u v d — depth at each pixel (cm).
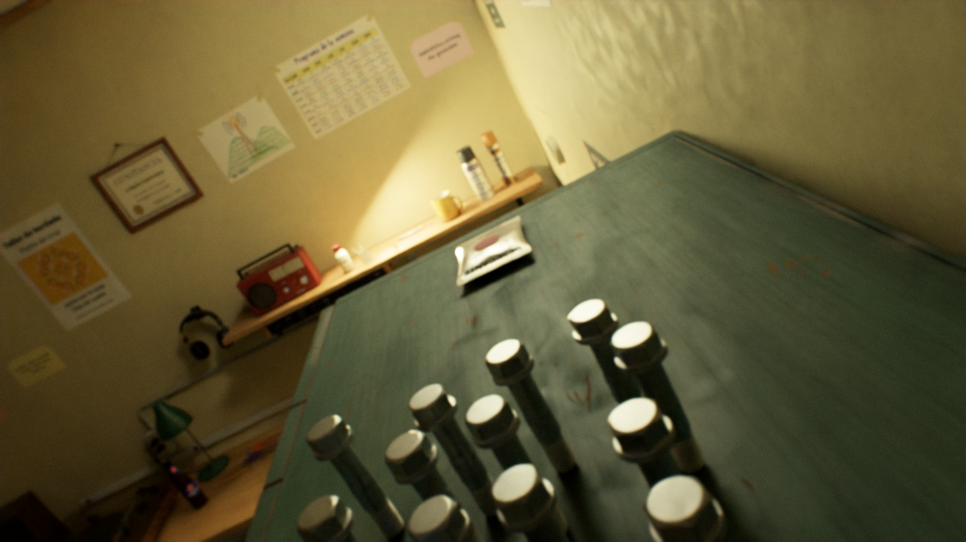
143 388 274.3
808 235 40.4
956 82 27.5
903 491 23.5
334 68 237.2
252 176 248.1
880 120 33.9
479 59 240.6
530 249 56.9
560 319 45.7
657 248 48.1
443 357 48.9
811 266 37.5
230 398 279.5
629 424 21.9
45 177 241.6
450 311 55.6
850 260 36.3
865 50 32.3
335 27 232.6
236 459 275.8
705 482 27.8
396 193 255.2
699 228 47.7
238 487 254.2
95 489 289.1
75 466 284.3
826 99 37.9
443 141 249.8
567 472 32.2
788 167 47.3
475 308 53.8
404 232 257.6
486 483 31.3
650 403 22.3
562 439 31.7
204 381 275.7
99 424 278.3
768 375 31.6
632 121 86.7
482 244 61.1
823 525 23.7
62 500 289.6
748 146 52.6
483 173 241.3
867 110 34.6
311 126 243.5
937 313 30.0
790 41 38.7
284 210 253.6
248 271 249.2
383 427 44.2
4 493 285.8
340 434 31.6
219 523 237.7
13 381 268.2
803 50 37.8
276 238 257.2
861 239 37.5
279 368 276.6
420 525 22.4
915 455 24.4
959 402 25.5
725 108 53.4
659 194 56.4
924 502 22.8
